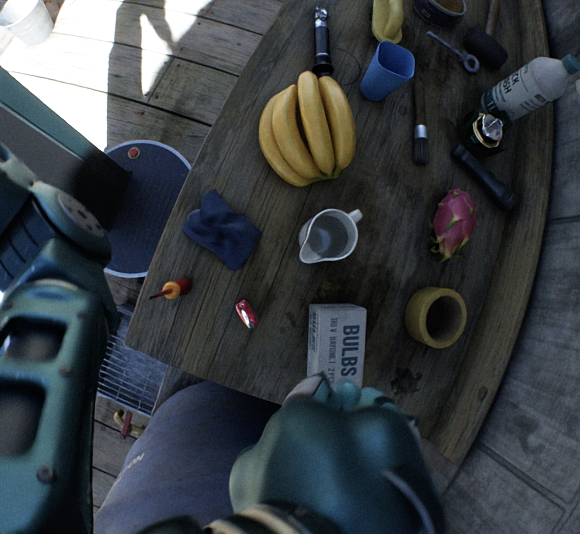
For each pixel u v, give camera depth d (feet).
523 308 1.326
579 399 0.884
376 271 1.523
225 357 1.436
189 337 1.415
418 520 0.250
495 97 1.448
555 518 0.676
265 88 1.450
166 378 2.667
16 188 0.508
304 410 0.381
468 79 1.610
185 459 1.413
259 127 1.367
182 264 1.410
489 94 1.498
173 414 2.065
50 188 0.638
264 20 4.256
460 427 1.380
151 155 3.292
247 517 0.232
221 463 1.382
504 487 1.034
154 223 3.303
